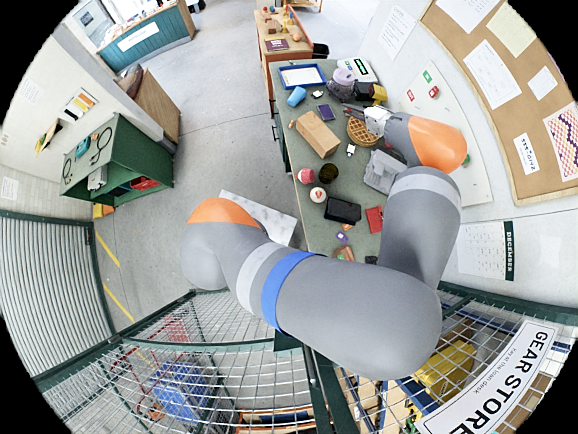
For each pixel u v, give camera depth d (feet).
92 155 2.588
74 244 3.955
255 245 1.008
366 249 2.700
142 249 5.322
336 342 0.442
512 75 0.449
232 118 5.836
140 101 3.247
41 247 2.108
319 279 0.596
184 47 6.124
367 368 0.390
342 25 6.668
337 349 0.436
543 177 0.539
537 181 0.628
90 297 4.182
